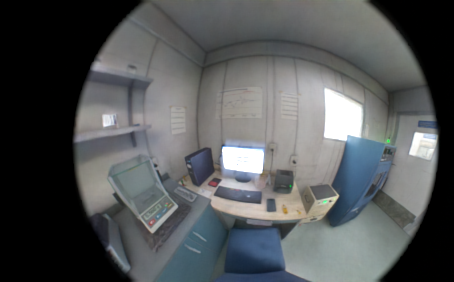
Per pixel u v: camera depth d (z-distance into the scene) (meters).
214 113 0.917
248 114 0.873
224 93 0.836
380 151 0.240
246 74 0.749
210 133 0.991
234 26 0.319
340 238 0.356
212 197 0.599
